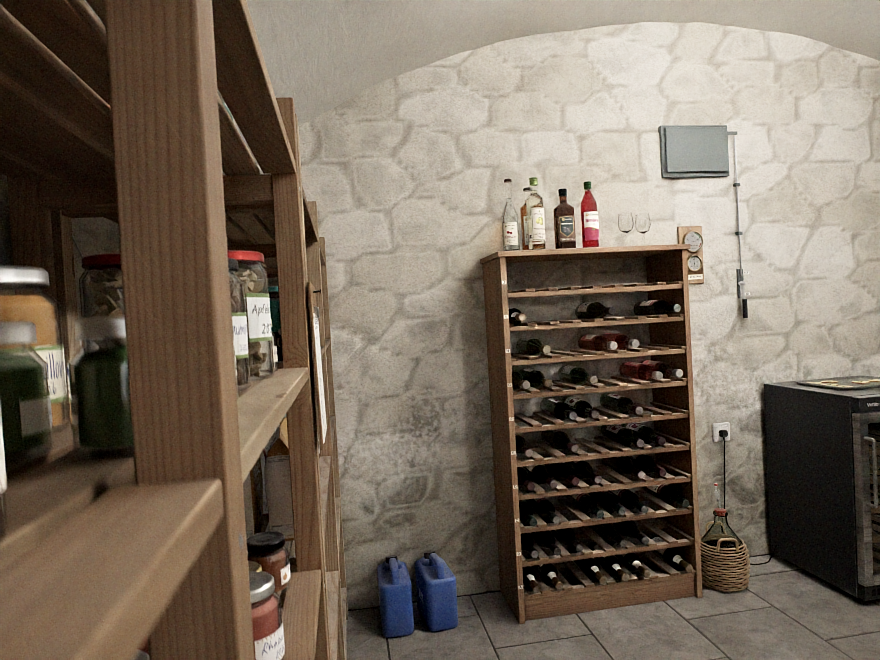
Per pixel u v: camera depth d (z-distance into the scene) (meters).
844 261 2.938
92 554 0.185
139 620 0.160
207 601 0.273
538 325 2.386
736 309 2.854
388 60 2.367
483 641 2.272
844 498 2.398
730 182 2.842
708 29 2.807
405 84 2.588
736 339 2.860
